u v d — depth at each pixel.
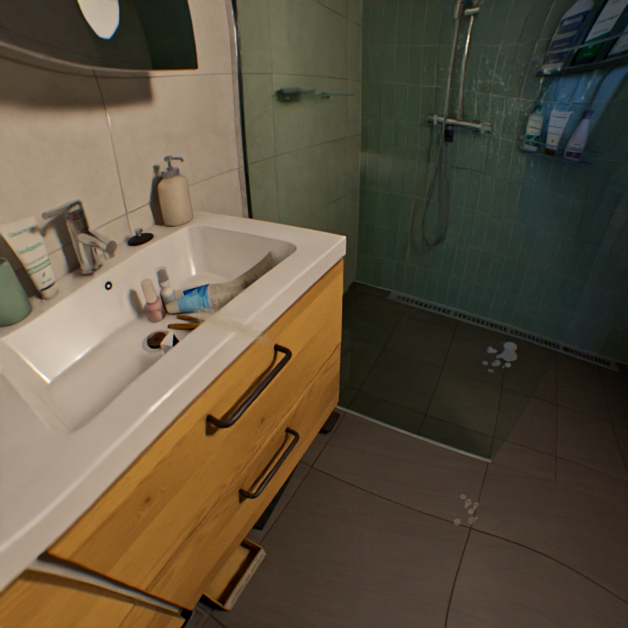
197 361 0.387
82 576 0.299
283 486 1.077
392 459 1.179
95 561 0.287
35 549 0.229
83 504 0.259
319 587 0.814
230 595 0.728
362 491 1.082
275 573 0.849
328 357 0.772
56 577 0.269
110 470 0.286
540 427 1.233
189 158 0.786
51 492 0.240
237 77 0.781
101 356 0.555
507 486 1.041
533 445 1.166
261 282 0.525
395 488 1.084
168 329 0.619
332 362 0.807
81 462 0.267
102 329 0.586
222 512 0.523
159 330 0.614
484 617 0.726
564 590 0.768
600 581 0.787
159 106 0.638
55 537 0.240
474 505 0.999
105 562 0.299
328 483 1.111
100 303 0.576
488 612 0.734
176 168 0.689
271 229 0.696
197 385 0.388
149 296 0.607
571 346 1.641
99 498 0.283
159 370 0.373
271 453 0.641
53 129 0.470
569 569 0.802
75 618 0.287
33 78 0.436
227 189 0.955
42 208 0.495
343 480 1.118
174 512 0.401
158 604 0.440
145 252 0.652
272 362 0.544
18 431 0.289
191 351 0.400
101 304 0.578
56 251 0.548
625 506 0.933
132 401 0.334
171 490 0.387
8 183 0.441
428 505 1.021
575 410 1.283
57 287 0.524
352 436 1.267
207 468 0.452
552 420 1.254
